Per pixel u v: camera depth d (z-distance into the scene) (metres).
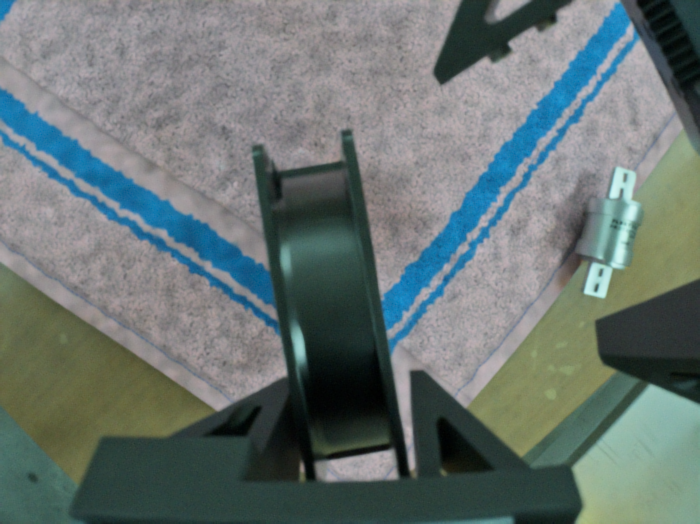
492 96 0.232
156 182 0.228
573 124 0.235
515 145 0.235
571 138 0.236
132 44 0.220
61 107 0.221
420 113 0.231
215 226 0.232
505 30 0.091
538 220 0.240
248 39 0.223
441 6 0.226
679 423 0.396
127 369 0.242
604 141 0.237
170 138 0.226
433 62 0.229
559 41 0.230
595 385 0.257
